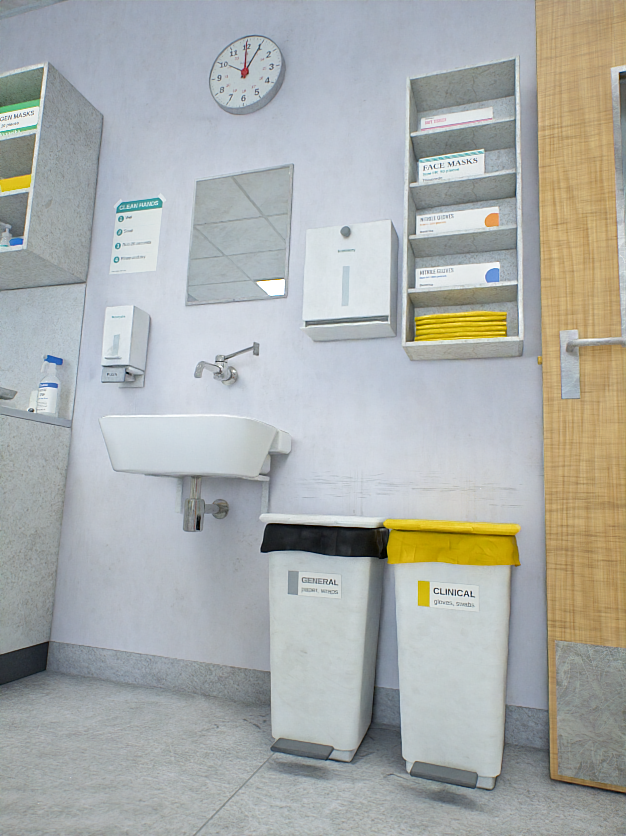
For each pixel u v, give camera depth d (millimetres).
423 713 1364
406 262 1712
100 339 2234
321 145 2058
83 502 2145
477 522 1537
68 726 1580
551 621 1416
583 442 1452
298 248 2024
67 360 2262
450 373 1792
